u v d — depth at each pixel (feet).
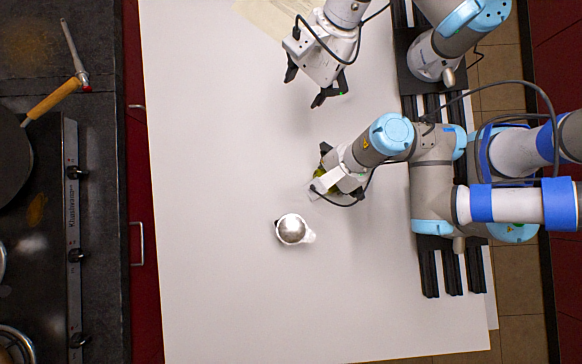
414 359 5.117
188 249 2.395
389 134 1.297
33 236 2.150
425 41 2.131
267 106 2.449
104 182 2.425
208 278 2.385
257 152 2.431
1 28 2.482
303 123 2.442
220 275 2.386
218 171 2.424
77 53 2.473
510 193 1.208
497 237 1.662
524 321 5.148
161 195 2.414
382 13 2.485
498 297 5.166
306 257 2.393
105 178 2.426
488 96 5.327
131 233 2.796
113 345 2.366
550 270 4.998
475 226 1.790
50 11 2.489
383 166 2.427
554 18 4.525
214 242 2.398
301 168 2.426
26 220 2.156
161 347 3.316
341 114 2.446
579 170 4.265
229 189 2.417
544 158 1.326
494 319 2.382
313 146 2.434
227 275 2.386
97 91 2.464
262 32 2.477
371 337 2.365
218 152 2.431
